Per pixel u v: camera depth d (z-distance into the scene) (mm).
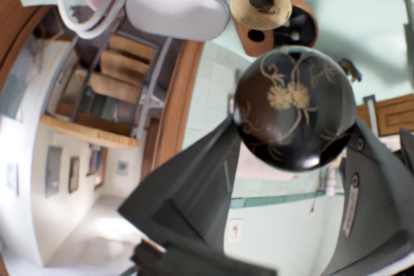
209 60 643
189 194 58
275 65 64
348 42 243
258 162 597
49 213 814
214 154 72
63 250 826
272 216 745
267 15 100
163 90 2110
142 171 3262
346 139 57
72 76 1123
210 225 74
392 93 334
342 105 55
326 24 223
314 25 213
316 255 1029
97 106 1693
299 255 872
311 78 58
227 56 701
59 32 697
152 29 175
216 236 81
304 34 232
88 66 1403
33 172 623
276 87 65
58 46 744
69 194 1384
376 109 590
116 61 1047
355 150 59
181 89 555
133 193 52
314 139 61
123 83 1032
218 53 675
